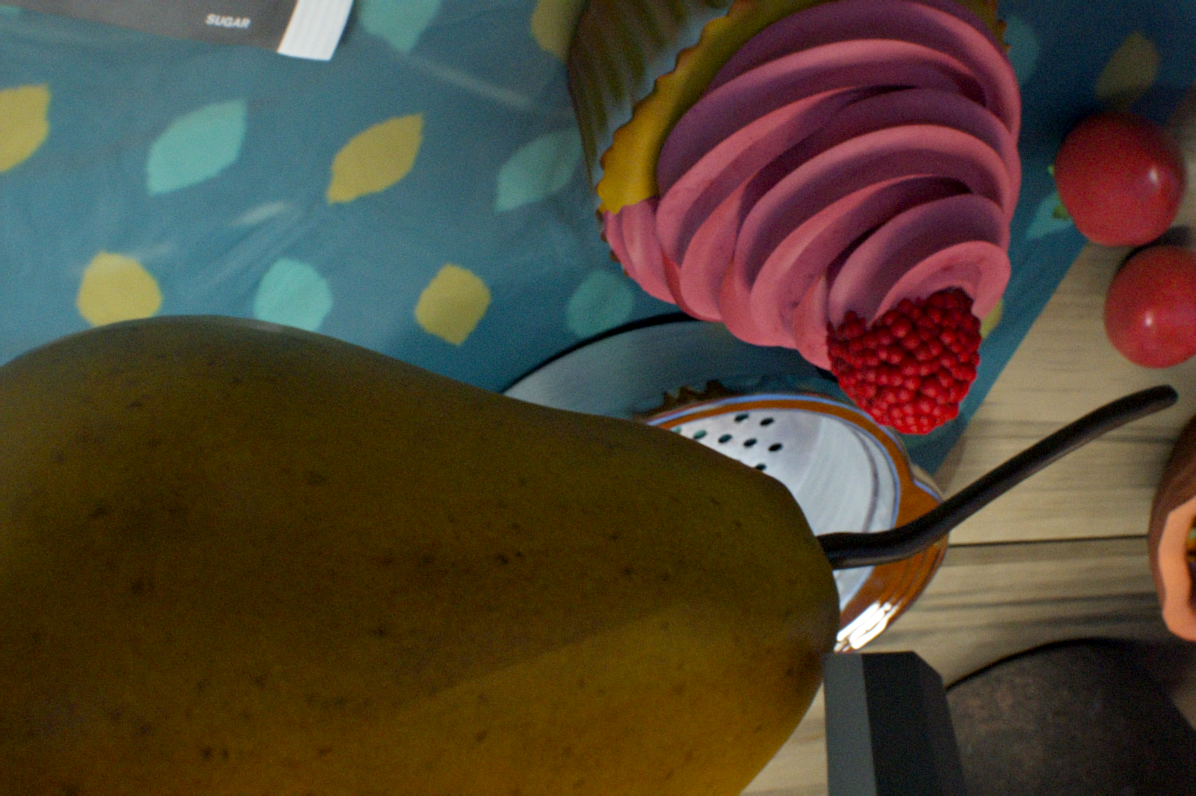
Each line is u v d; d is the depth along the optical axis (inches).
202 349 5.73
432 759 5.28
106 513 5.24
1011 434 16.61
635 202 11.12
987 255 10.43
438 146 11.94
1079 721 18.77
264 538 5.24
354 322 12.76
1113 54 13.59
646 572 5.69
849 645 15.74
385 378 5.89
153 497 5.26
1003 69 10.86
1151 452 17.67
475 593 5.42
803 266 10.41
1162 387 6.37
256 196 11.70
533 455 5.79
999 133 10.73
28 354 5.93
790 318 10.61
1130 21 13.42
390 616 5.28
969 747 18.87
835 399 13.34
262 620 5.16
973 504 6.37
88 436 5.40
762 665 5.85
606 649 5.57
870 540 6.38
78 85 10.68
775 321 10.79
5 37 10.30
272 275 12.20
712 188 10.50
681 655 5.69
